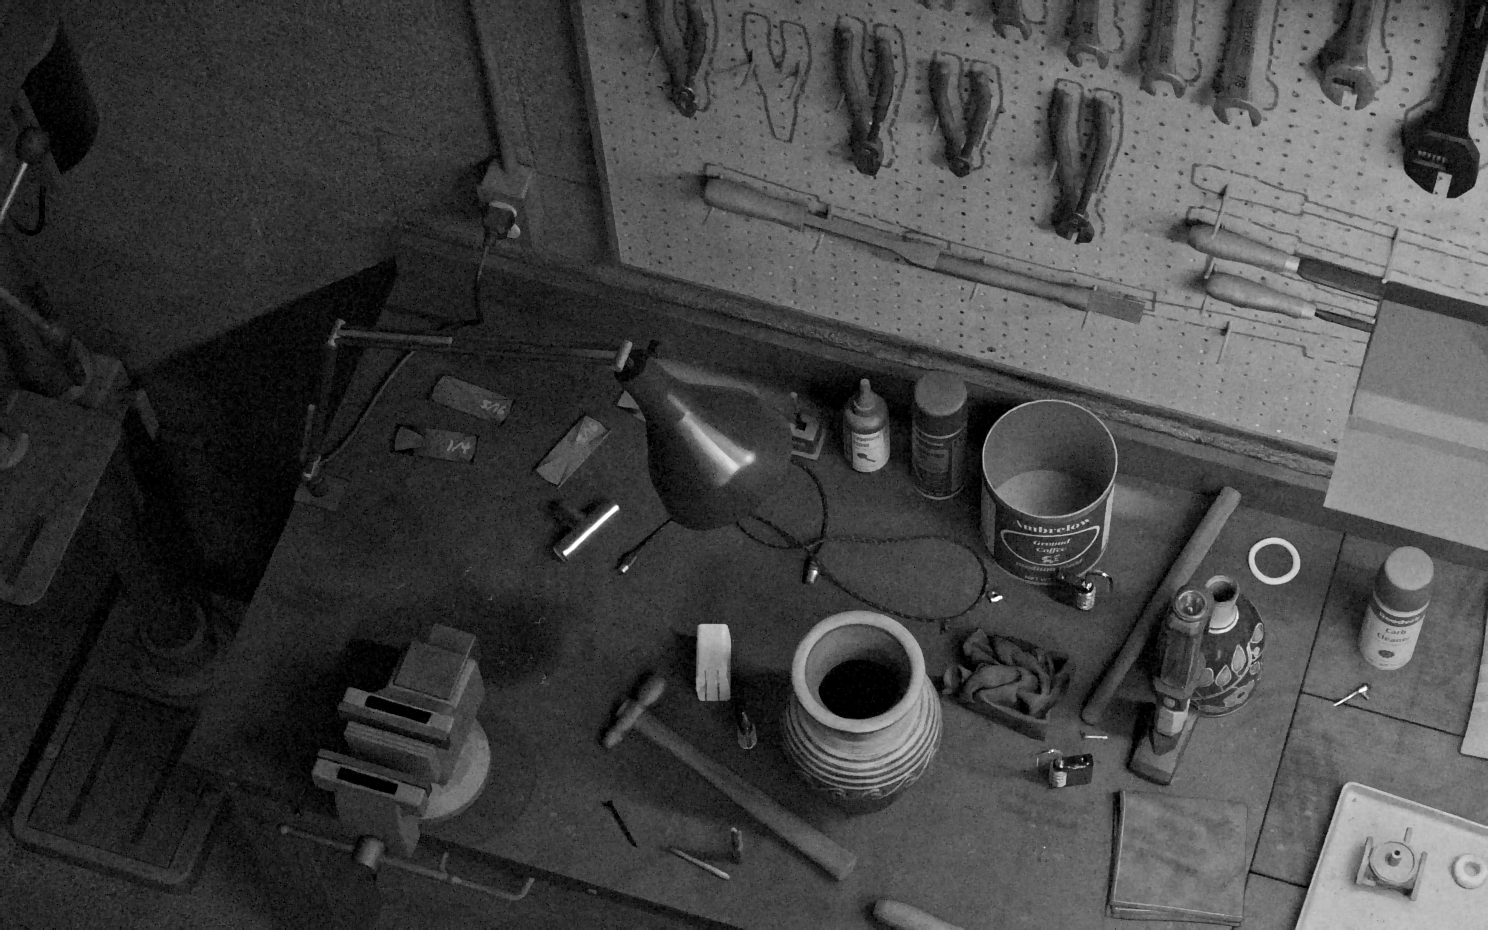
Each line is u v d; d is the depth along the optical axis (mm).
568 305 3828
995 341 3624
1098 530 3634
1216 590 3494
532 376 3839
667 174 3529
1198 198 3245
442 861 3686
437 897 4268
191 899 4502
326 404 3569
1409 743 3600
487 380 3838
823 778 3412
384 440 3803
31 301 3705
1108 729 3615
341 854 4018
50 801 4507
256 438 4570
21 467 3795
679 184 3540
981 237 3439
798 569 3714
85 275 4277
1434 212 3138
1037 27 3076
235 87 3712
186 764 3620
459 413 3818
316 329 4200
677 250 3669
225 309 4234
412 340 3340
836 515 3746
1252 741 3605
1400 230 3179
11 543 3749
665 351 3852
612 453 3789
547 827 3573
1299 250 3270
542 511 3755
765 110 3353
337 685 3657
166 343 4385
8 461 3784
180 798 4506
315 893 4027
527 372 3842
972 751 3605
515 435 3803
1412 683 3634
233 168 3885
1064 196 3318
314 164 3812
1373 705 3623
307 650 3678
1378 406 2484
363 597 3708
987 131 3258
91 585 4732
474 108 3585
